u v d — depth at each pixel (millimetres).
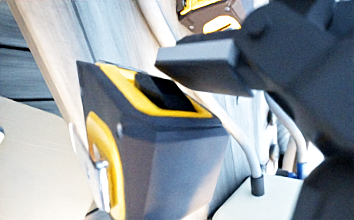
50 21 91
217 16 152
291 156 1599
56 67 95
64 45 97
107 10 113
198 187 60
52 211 299
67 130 308
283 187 256
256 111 357
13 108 253
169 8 154
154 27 132
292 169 1581
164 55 50
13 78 409
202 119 51
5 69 398
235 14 147
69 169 314
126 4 123
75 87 102
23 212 270
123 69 65
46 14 90
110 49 116
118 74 55
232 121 205
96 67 55
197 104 63
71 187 319
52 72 94
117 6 118
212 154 56
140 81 50
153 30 135
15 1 83
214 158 59
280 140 2794
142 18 134
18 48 422
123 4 121
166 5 152
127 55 126
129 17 125
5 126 248
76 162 323
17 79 414
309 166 1509
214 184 70
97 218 586
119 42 121
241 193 253
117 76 53
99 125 51
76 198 327
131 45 128
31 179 275
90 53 107
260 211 208
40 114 278
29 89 432
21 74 419
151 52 143
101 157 51
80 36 102
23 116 262
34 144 274
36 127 275
